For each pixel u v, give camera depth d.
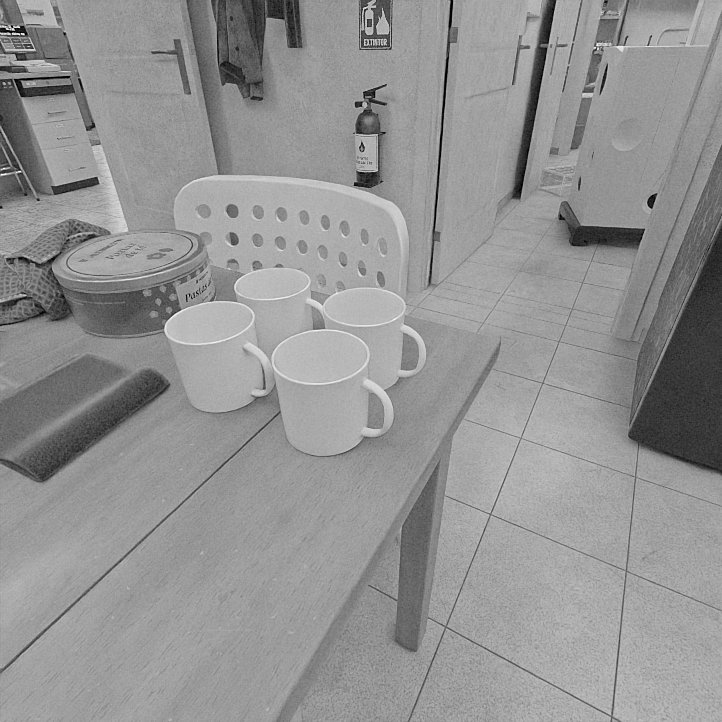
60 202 3.791
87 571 0.323
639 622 0.996
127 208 2.936
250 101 2.262
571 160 4.926
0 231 3.200
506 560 1.120
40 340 0.580
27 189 4.158
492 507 1.248
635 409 1.420
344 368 0.444
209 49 2.227
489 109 2.288
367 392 0.405
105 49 2.352
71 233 0.670
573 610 1.019
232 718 0.251
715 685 0.897
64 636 0.287
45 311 0.634
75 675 0.269
